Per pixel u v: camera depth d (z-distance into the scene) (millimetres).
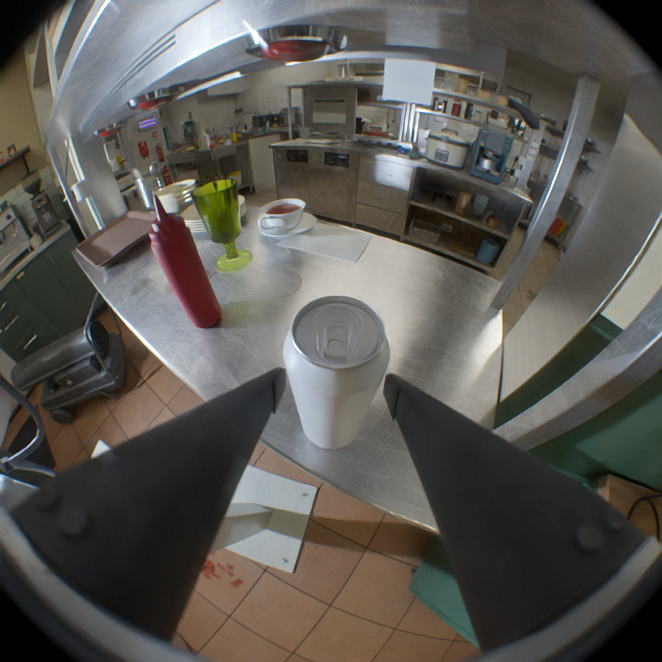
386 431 256
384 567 714
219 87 3226
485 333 352
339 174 1975
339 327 136
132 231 602
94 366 961
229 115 4195
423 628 476
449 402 277
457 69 1632
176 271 260
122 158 2763
